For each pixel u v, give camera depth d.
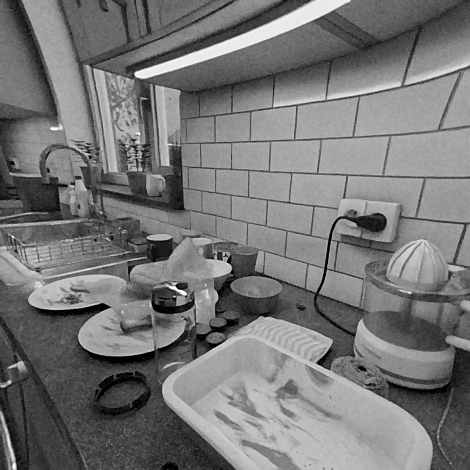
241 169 0.921
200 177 1.066
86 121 1.947
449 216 0.577
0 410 0.690
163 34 0.571
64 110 1.863
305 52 0.629
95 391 0.446
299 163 0.774
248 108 0.853
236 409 0.428
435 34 0.557
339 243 0.742
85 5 0.704
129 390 0.469
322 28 0.532
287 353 0.464
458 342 0.443
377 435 0.381
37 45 1.791
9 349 0.893
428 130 0.575
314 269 0.809
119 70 0.809
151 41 0.609
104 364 0.526
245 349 0.502
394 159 0.620
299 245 0.826
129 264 0.804
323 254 0.779
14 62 1.764
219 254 0.868
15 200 2.220
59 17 1.806
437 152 0.571
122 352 0.534
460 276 0.490
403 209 0.627
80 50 0.775
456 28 0.543
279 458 0.362
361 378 0.434
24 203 1.889
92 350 0.533
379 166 0.642
